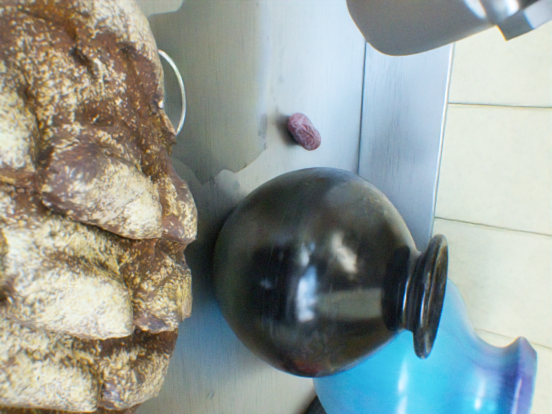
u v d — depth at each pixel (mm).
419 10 73
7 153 85
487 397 373
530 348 382
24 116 88
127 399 127
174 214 131
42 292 98
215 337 347
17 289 96
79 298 104
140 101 119
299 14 381
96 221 105
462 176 532
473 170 524
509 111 489
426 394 352
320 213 258
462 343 384
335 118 487
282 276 250
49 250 100
